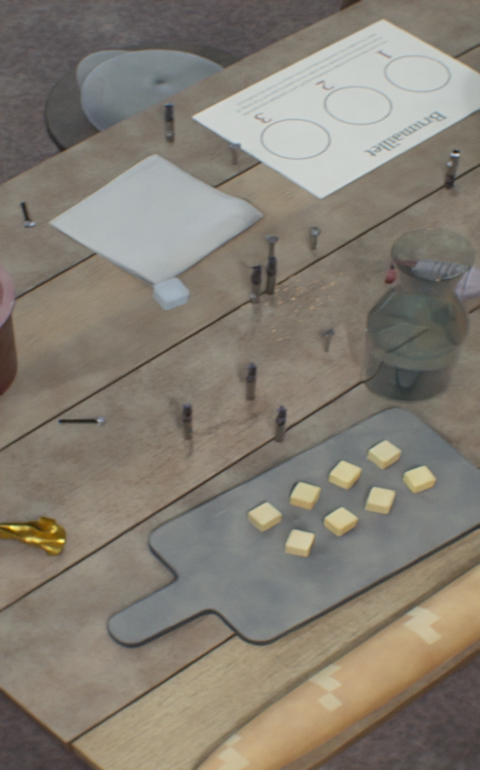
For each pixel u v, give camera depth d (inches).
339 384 67.27
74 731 58.19
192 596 60.79
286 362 67.88
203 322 69.03
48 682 59.34
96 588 61.69
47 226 72.04
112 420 66.13
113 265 70.78
